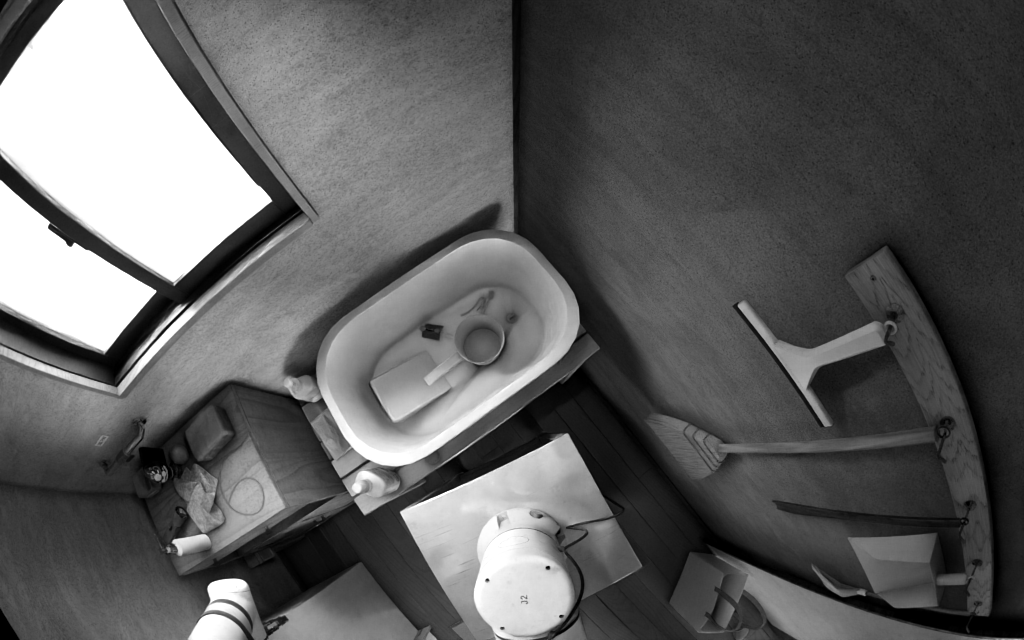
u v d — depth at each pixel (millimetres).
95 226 283
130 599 381
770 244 424
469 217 1002
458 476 1374
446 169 777
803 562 739
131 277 424
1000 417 139
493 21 504
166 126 300
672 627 1276
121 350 478
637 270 776
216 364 706
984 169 108
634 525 1486
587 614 1327
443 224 949
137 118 251
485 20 494
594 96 537
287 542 1251
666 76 396
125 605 343
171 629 449
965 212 148
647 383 1101
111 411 473
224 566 932
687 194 512
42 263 218
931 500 265
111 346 447
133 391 513
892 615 317
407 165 689
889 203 233
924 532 278
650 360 987
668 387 983
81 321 352
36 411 242
